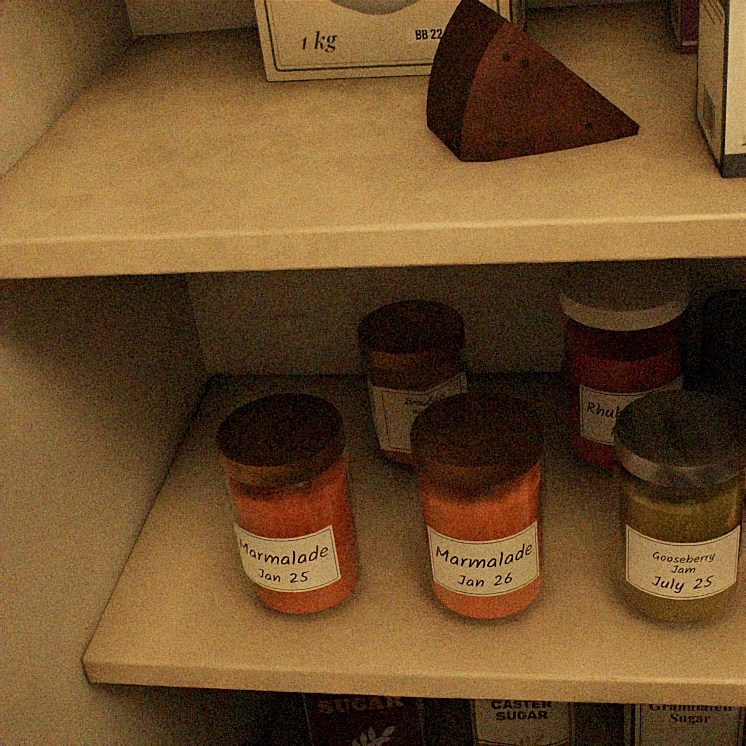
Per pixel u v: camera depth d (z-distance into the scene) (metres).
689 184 0.510
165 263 0.537
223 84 0.688
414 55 0.655
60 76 0.690
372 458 0.827
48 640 0.667
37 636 0.654
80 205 0.566
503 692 0.657
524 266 0.850
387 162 0.566
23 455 0.642
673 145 0.546
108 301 0.757
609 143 0.556
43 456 0.666
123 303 0.780
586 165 0.538
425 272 0.865
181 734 0.875
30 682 0.645
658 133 0.559
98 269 0.544
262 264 0.530
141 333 0.811
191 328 0.909
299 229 0.518
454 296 0.872
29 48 0.652
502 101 0.539
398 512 0.776
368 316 0.799
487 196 0.523
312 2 0.650
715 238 0.490
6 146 0.626
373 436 0.849
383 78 0.665
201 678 0.689
